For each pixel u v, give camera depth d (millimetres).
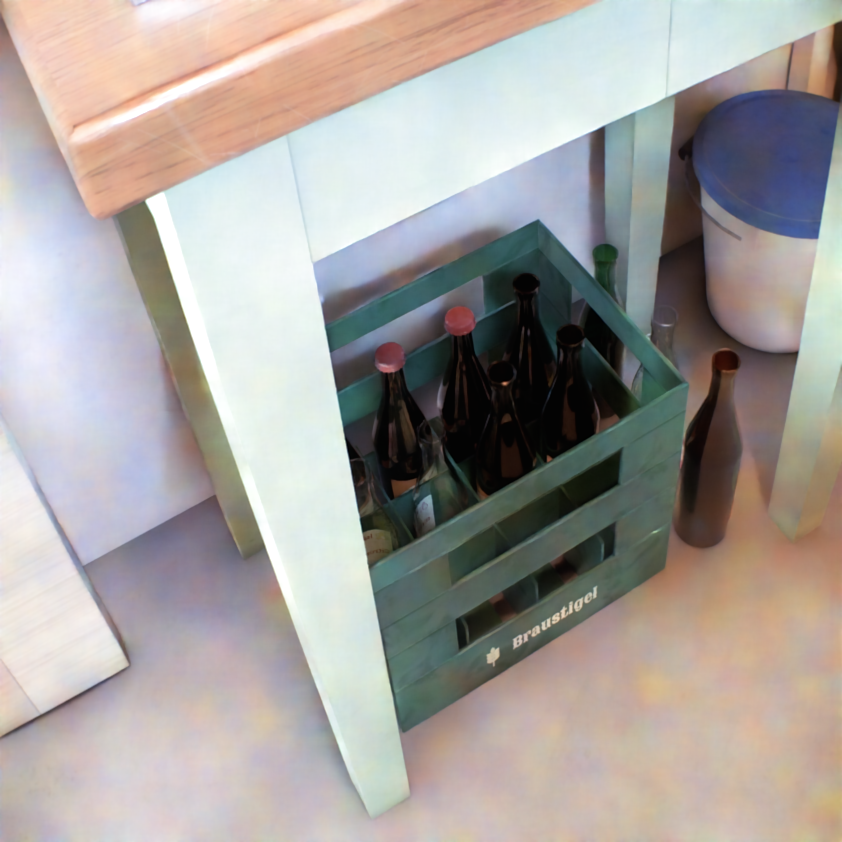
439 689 989
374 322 1001
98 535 1143
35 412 1001
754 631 1034
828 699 982
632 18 532
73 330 969
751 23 578
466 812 955
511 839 936
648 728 986
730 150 1156
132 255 835
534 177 1161
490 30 444
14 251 887
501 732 999
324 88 420
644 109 1037
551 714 1005
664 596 1069
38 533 897
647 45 549
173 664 1075
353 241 528
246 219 483
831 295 867
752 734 970
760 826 917
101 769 1011
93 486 1097
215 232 478
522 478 852
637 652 1035
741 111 1197
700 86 1208
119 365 1022
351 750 852
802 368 949
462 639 985
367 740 856
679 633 1042
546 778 967
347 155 494
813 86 1243
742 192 1112
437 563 857
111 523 1143
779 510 1087
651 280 1219
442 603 899
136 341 1016
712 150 1158
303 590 681
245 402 552
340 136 485
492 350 1115
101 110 383
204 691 1054
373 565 816
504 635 991
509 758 983
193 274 486
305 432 591
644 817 935
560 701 1012
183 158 406
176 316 896
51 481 1063
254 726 1026
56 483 1068
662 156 1095
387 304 996
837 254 838
